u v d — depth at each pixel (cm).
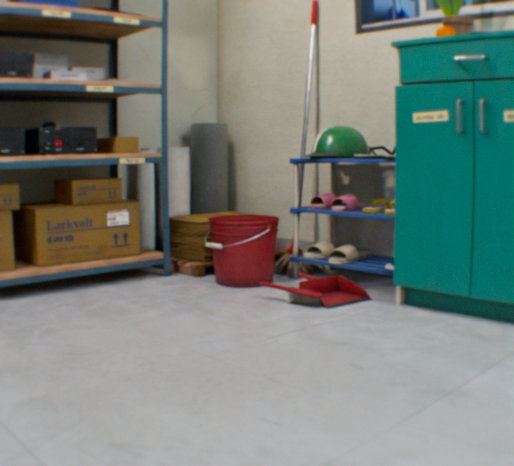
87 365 147.1
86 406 121.4
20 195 257.8
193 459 99.9
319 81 276.6
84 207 238.6
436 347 159.5
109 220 246.3
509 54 166.2
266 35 298.6
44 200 266.3
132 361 151.3
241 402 125.8
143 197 287.0
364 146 245.5
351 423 114.1
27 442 102.6
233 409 122.1
